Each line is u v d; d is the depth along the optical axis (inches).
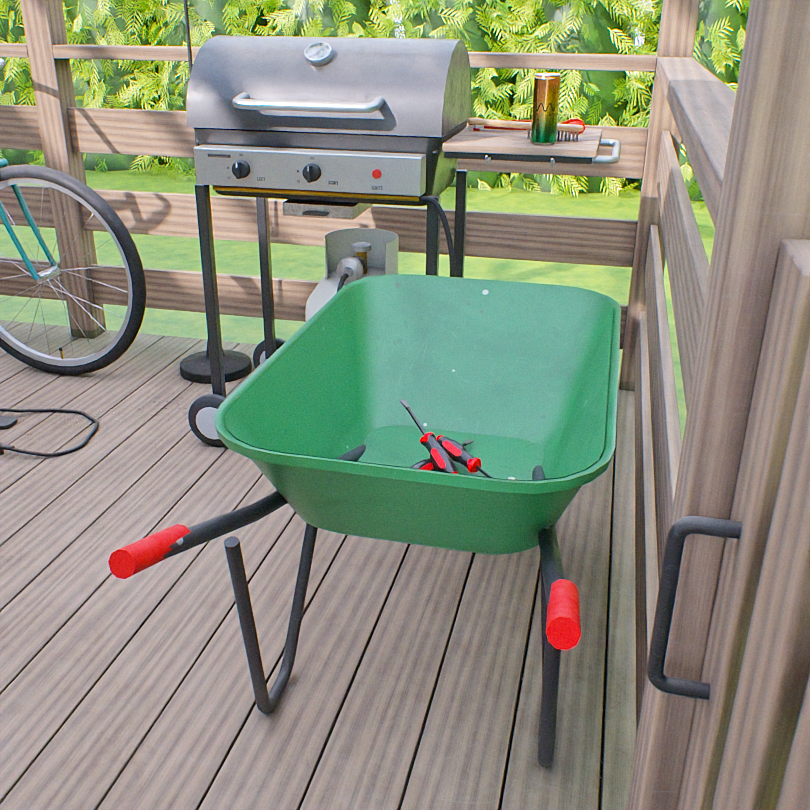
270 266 101.50
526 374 68.89
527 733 56.60
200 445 93.44
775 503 21.21
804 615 16.75
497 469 61.64
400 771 53.71
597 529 78.89
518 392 68.26
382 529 50.63
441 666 63.30
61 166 113.77
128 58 106.00
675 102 51.92
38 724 57.01
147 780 52.94
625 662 62.84
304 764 54.15
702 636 27.30
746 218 22.19
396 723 57.31
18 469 88.31
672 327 149.67
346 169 77.29
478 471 61.35
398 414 68.62
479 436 66.36
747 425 23.88
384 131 77.05
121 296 120.94
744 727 20.21
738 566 23.04
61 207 116.13
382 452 63.87
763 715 18.46
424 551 75.49
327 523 51.52
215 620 66.82
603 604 68.94
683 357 45.52
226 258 188.60
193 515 80.58
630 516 80.97
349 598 69.41
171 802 51.49
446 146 76.80
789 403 20.17
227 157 79.41
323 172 77.88
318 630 65.82
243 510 47.96
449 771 53.73
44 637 64.87
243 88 79.37
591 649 64.08
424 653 63.55
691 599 26.87
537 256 105.20
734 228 22.37
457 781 53.04
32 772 53.45
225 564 73.54
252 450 45.31
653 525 60.42
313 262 186.15
